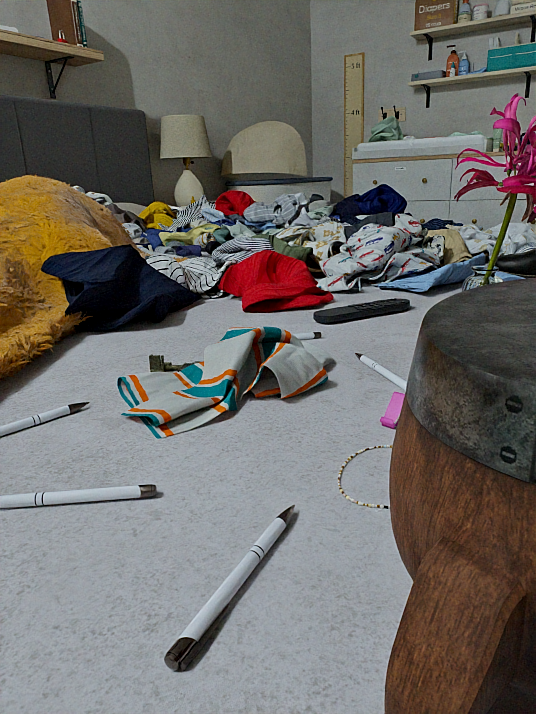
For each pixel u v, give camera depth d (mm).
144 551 329
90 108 2205
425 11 3327
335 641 260
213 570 310
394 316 837
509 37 3250
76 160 2180
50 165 2081
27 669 252
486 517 135
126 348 731
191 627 260
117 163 2364
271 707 229
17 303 761
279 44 3532
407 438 167
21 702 236
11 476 420
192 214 1945
